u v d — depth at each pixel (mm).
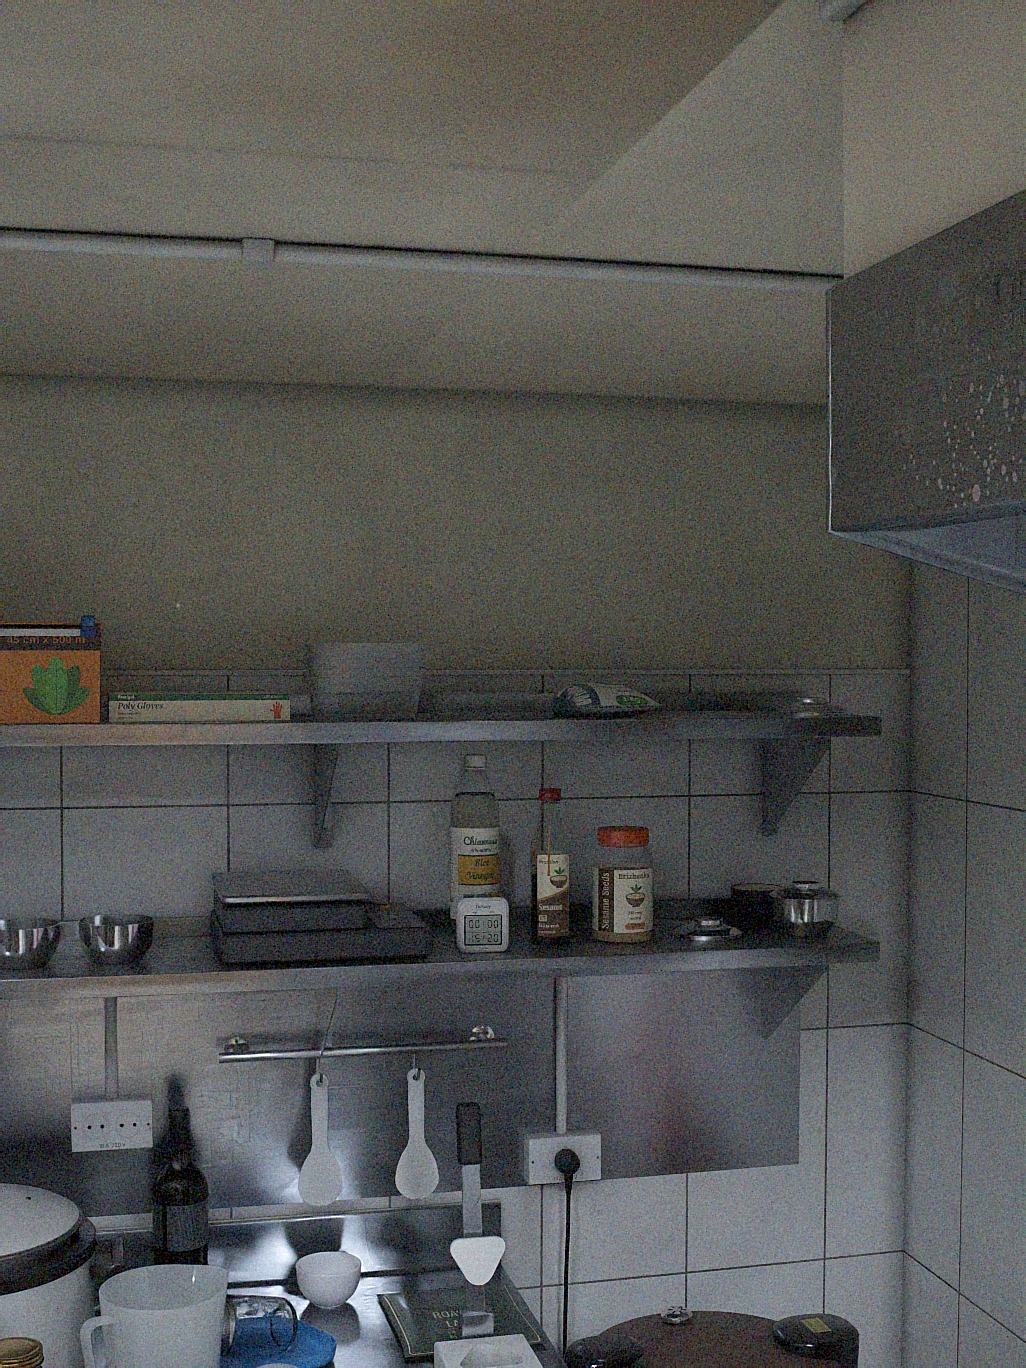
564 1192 2688
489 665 2644
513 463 2647
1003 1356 2506
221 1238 2543
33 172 1409
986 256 816
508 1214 2666
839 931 2583
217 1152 2552
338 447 2580
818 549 2775
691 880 2730
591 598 2682
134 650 2512
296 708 2558
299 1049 2528
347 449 2584
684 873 2727
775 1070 2772
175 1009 2534
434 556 2620
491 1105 2656
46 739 2194
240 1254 2550
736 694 2730
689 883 2729
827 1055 2794
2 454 2460
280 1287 2543
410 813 2616
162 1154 2532
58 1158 2495
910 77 913
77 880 2496
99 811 2502
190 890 2536
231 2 1038
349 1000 2598
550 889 2437
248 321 2063
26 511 2470
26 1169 2484
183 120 1273
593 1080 2696
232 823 2550
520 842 2660
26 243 1595
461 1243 2207
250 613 2553
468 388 2597
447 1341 2197
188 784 2533
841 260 1733
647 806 2709
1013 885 2490
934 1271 2725
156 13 1054
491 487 2640
